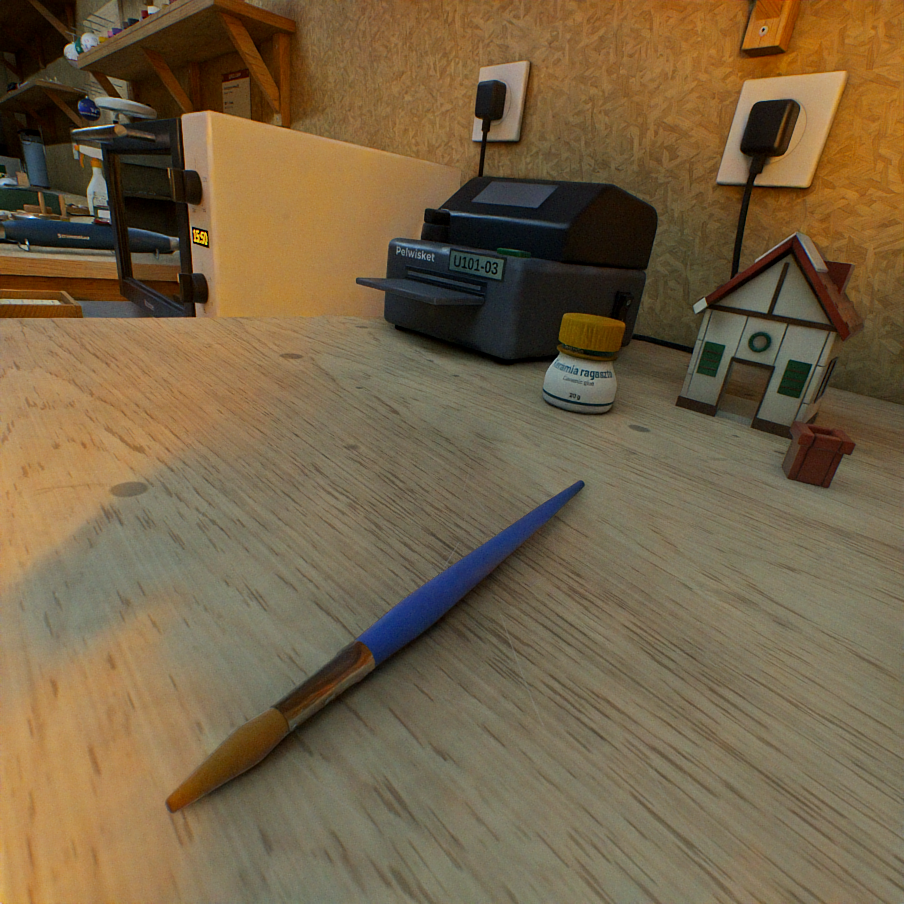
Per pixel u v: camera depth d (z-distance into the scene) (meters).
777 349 0.316
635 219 0.451
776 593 0.166
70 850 0.079
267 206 0.575
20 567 0.134
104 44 1.425
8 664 0.108
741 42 0.498
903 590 0.177
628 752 0.107
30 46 2.872
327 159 0.598
